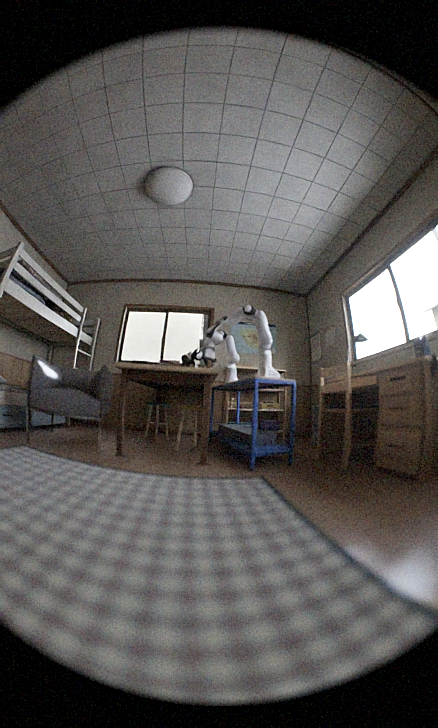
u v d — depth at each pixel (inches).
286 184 57.22
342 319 97.42
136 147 39.82
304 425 123.69
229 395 122.28
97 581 9.58
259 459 67.76
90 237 83.32
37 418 64.51
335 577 11.56
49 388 55.69
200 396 120.40
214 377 70.99
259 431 71.88
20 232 60.02
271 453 57.50
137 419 113.89
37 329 86.96
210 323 130.56
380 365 69.45
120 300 125.80
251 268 116.76
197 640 5.27
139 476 42.29
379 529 18.08
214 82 17.16
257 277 125.74
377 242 64.52
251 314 71.35
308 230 80.27
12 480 20.36
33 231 65.15
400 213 46.40
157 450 71.42
